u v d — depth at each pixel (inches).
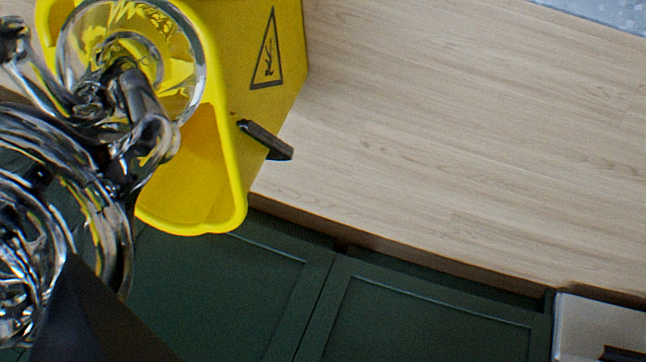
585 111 51.34
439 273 63.50
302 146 60.64
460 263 62.66
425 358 52.06
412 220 61.47
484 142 55.18
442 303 57.30
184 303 52.22
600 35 48.10
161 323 49.95
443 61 52.63
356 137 58.46
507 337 55.14
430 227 61.32
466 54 51.81
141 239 56.94
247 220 61.45
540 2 9.05
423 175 58.52
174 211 46.21
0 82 69.32
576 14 8.99
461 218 59.81
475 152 55.90
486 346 54.00
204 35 35.83
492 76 52.09
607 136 51.85
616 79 49.36
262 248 59.30
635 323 56.02
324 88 56.89
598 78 49.73
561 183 55.13
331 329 53.10
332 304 55.07
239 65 41.45
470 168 56.83
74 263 3.28
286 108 50.65
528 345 54.61
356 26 53.24
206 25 35.89
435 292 58.17
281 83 49.17
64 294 2.81
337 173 61.07
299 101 58.27
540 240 58.73
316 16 53.80
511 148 54.77
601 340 53.94
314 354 50.29
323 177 61.78
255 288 55.26
